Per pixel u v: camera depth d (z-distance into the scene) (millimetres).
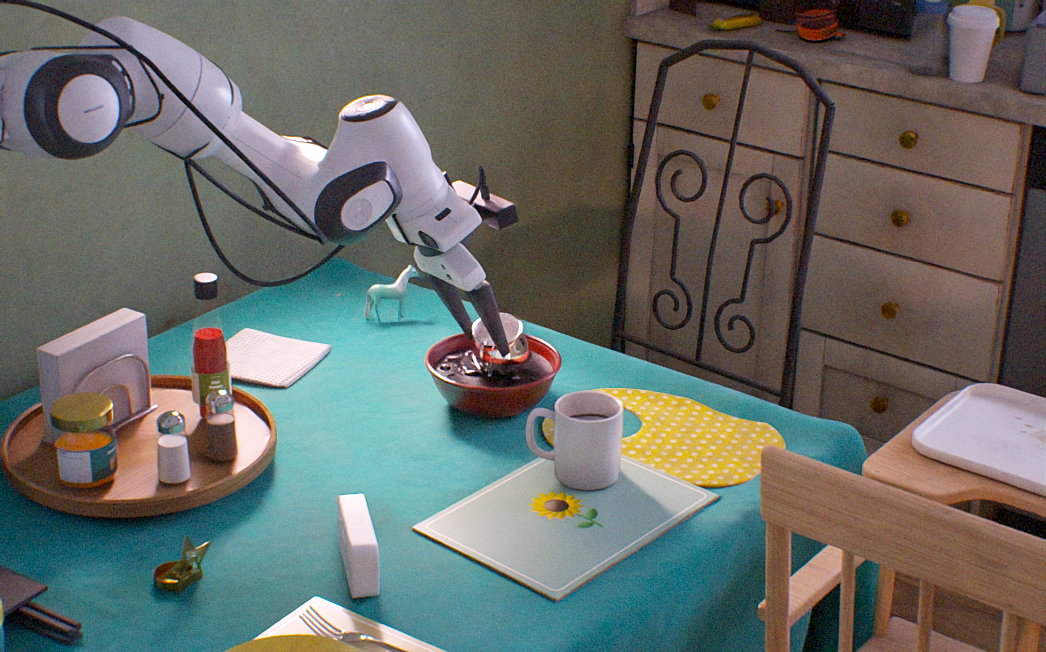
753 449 2272
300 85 2859
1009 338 3298
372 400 2384
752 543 2108
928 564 1712
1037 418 2270
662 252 3721
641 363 2470
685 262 3693
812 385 3586
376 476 2199
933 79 3204
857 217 3401
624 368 2463
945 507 1681
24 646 1862
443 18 3104
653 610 1956
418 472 2210
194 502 2081
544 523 2094
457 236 2149
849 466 2271
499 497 2146
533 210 3479
